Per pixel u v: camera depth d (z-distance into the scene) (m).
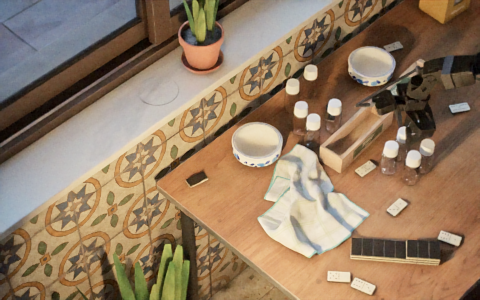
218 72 2.249
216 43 2.183
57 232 2.148
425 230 2.161
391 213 2.185
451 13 2.620
